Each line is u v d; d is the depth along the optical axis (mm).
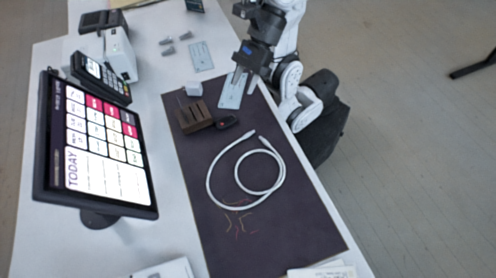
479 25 2181
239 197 777
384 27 2269
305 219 730
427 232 1414
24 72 2366
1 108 2158
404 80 1955
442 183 1542
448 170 1578
